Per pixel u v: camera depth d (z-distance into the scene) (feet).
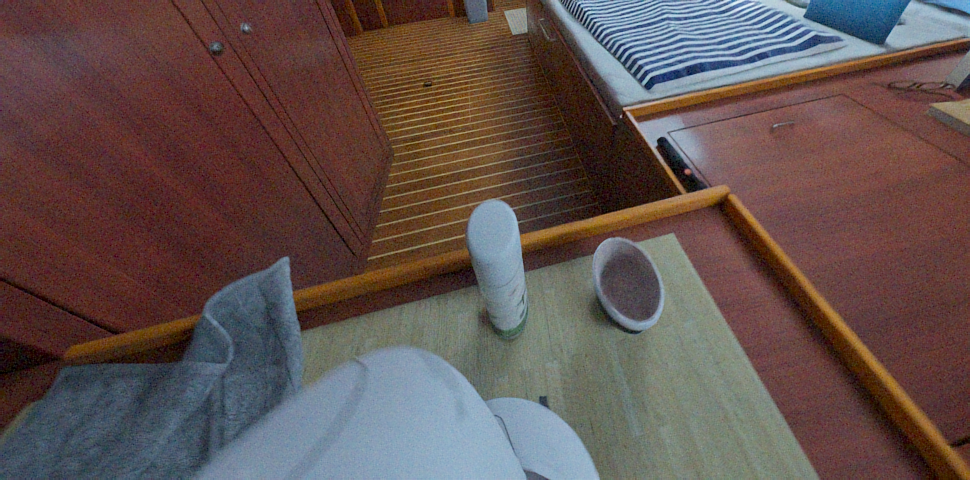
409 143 4.873
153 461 0.845
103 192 1.279
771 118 2.350
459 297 1.127
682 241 1.233
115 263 1.284
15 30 1.105
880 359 1.210
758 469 0.761
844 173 1.907
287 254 2.247
